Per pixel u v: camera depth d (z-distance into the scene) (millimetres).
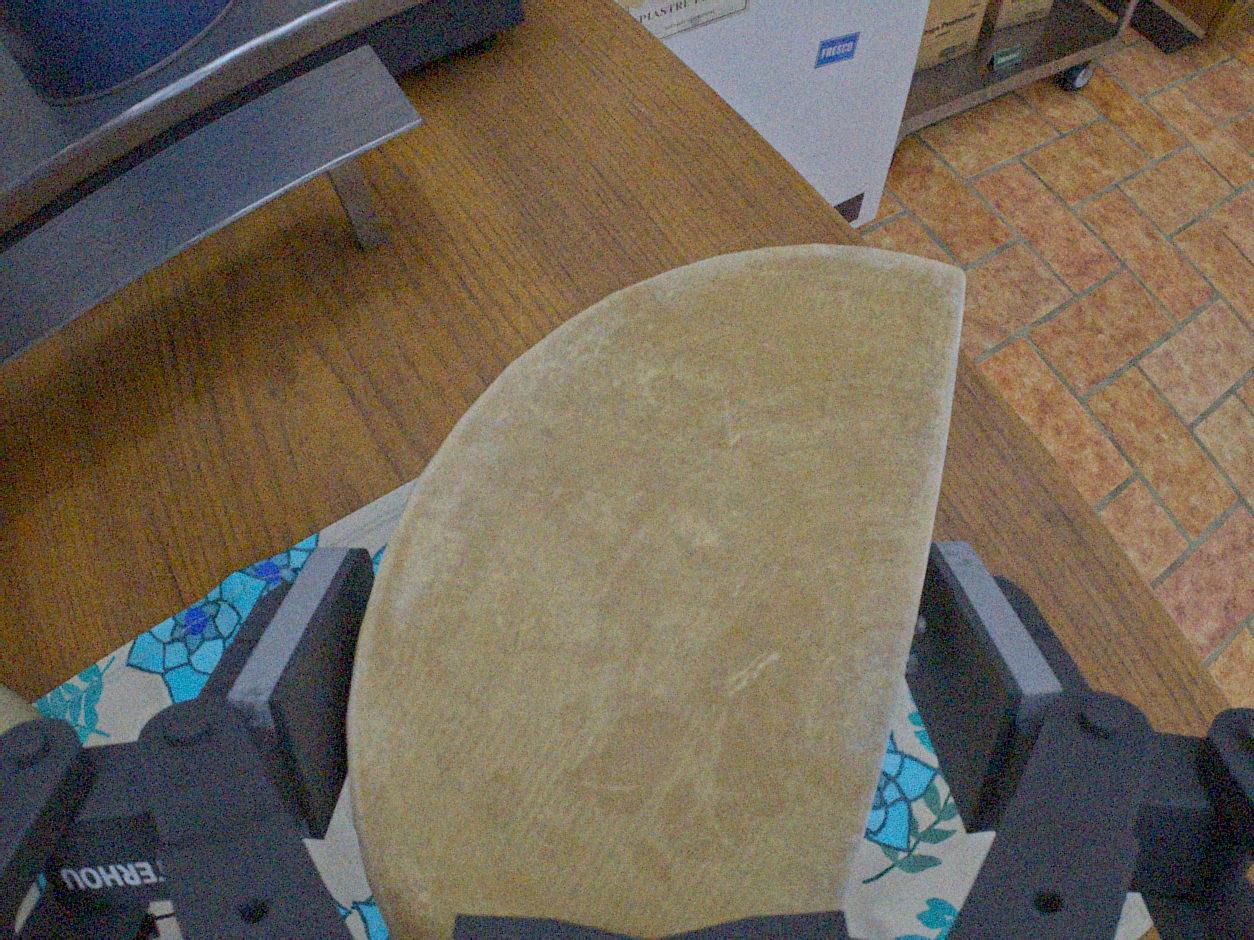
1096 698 82
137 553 306
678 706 103
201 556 304
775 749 102
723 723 102
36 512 316
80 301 266
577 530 110
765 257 124
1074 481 1258
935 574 111
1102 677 268
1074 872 56
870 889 245
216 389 335
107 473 322
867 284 123
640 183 368
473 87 402
